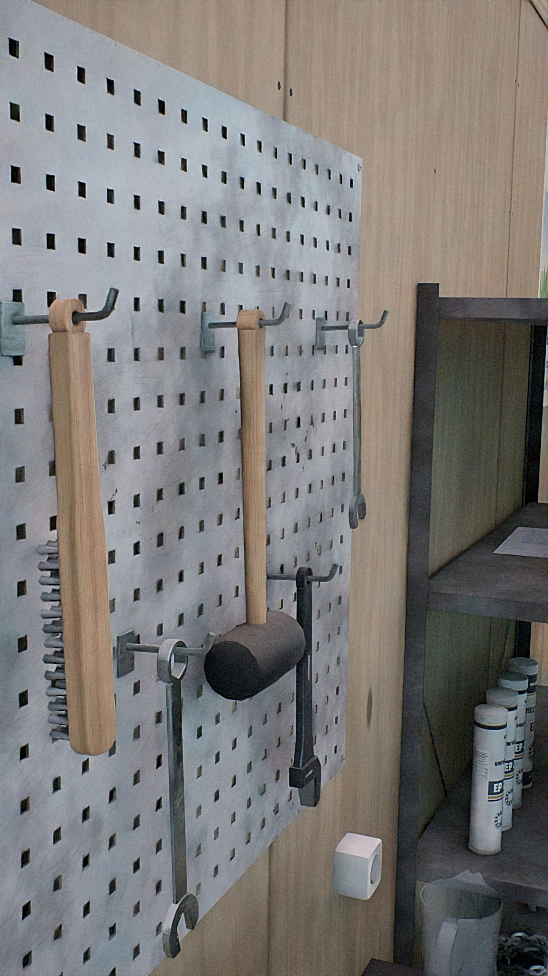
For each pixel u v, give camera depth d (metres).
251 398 0.933
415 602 1.680
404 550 1.663
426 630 1.824
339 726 1.375
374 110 1.384
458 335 1.881
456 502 1.958
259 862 1.207
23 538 0.729
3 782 0.726
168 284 0.885
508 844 1.805
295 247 1.127
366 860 1.434
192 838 1.002
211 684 0.935
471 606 1.650
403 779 1.724
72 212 0.752
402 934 1.758
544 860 1.753
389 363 1.521
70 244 0.753
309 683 1.114
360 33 1.315
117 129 0.797
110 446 0.820
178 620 0.984
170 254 0.884
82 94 0.753
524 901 1.675
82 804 0.820
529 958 2.261
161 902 0.953
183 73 0.882
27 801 0.756
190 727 0.981
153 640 0.905
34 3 0.696
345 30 1.267
